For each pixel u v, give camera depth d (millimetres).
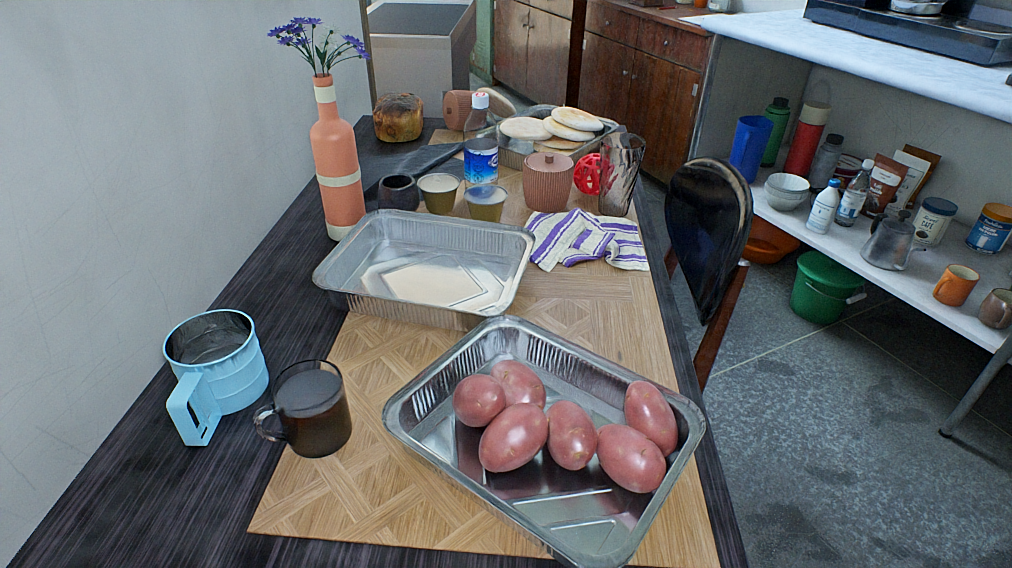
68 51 656
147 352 831
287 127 1257
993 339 1444
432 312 831
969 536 1338
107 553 563
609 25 2803
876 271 1695
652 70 2609
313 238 1063
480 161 1119
